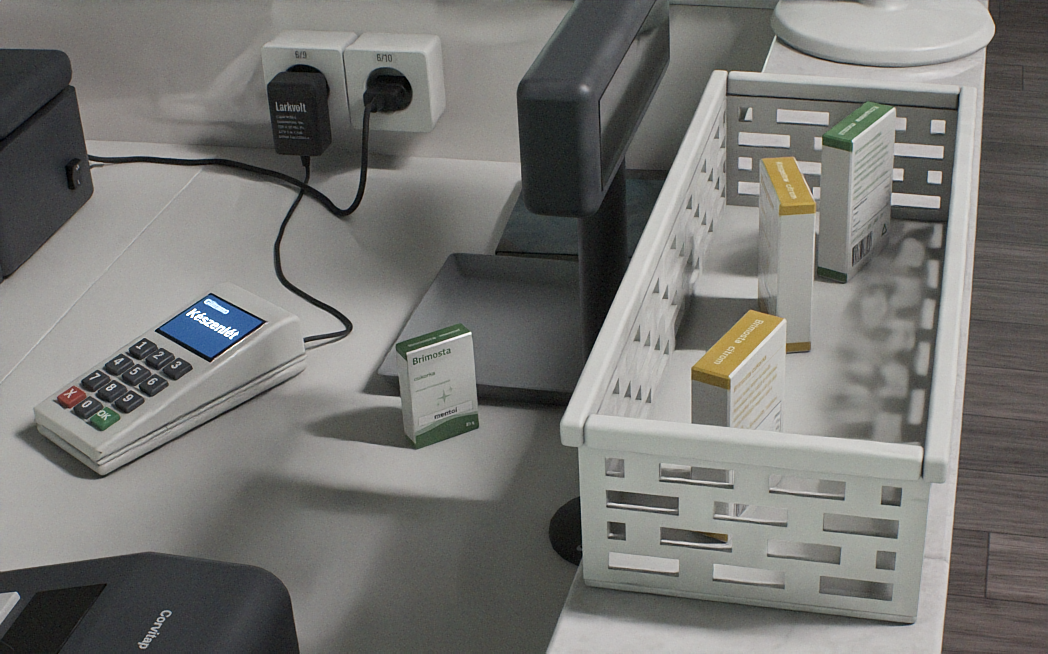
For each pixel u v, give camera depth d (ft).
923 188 2.634
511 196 4.455
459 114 4.605
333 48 4.451
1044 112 11.945
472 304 3.962
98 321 4.023
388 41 4.476
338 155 4.743
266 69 4.535
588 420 1.830
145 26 4.711
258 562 3.198
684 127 4.451
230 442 3.549
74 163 4.409
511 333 3.839
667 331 2.299
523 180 2.517
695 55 4.335
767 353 1.949
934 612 1.887
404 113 4.498
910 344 2.348
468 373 3.458
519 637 2.975
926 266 2.534
